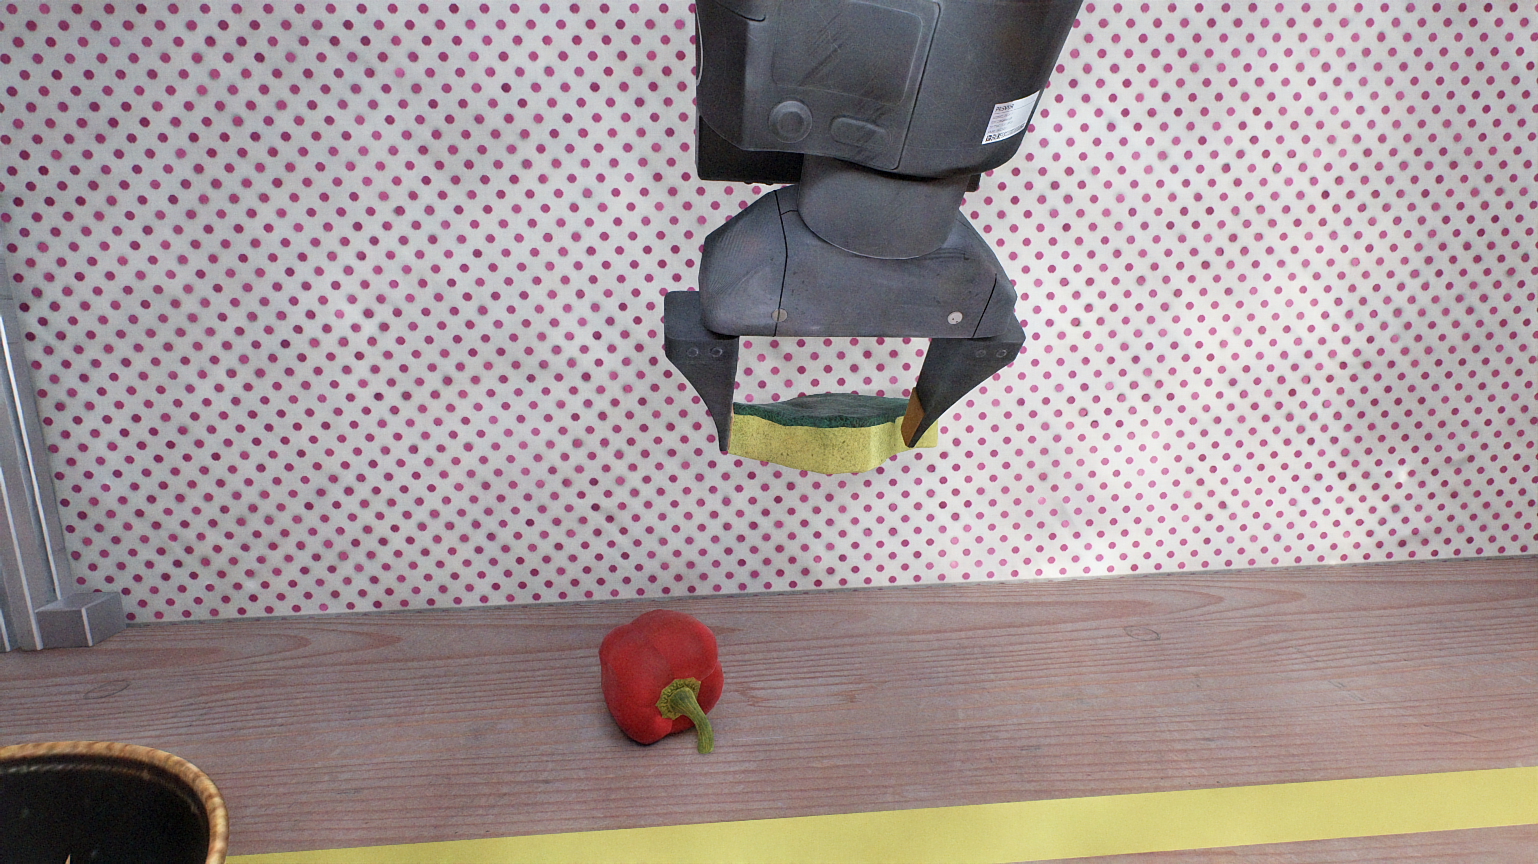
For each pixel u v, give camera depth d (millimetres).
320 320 580
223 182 557
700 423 615
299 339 581
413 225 572
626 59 561
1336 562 677
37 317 566
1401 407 654
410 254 576
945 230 231
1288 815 353
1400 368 647
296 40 543
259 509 603
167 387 581
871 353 614
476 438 605
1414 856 326
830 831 351
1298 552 673
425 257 577
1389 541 677
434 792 388
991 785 381
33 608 569
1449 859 323
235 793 391
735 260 244
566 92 562
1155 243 613
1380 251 627
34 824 220
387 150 561
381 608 625
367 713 468
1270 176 609
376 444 600
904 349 615
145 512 598
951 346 292
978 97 178
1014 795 373
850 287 244
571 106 564
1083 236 608
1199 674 490
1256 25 587
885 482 635
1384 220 622
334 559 615
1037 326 619
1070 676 491
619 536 628
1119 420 639
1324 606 593
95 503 594
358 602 623
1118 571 664
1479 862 321
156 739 445
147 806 216
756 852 338
